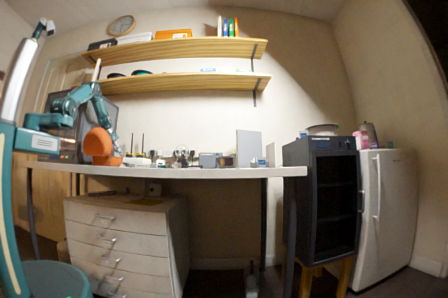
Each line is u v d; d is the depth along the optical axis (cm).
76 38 138.2
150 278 62.4
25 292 20.9
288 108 138.1
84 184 116.7
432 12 84.2
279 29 152.0
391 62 92.1
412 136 81.1
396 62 87.3
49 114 46.0
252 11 154.1
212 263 113.7
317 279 87.6
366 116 128.6
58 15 111.7
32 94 124.1
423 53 62.0
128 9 139.9
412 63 73.1
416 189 71.7
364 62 122.2
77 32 139.7
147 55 129.5
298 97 140.4
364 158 73.8
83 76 129.9
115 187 118.9
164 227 67.3
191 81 120.3
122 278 59.8
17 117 115.0
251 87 131.6
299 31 153.9
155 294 61.0
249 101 136.6
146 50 122.8
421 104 71.6
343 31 141.7
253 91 137.7
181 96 133.7
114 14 141.3
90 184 117.2
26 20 92.1
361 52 123.4
